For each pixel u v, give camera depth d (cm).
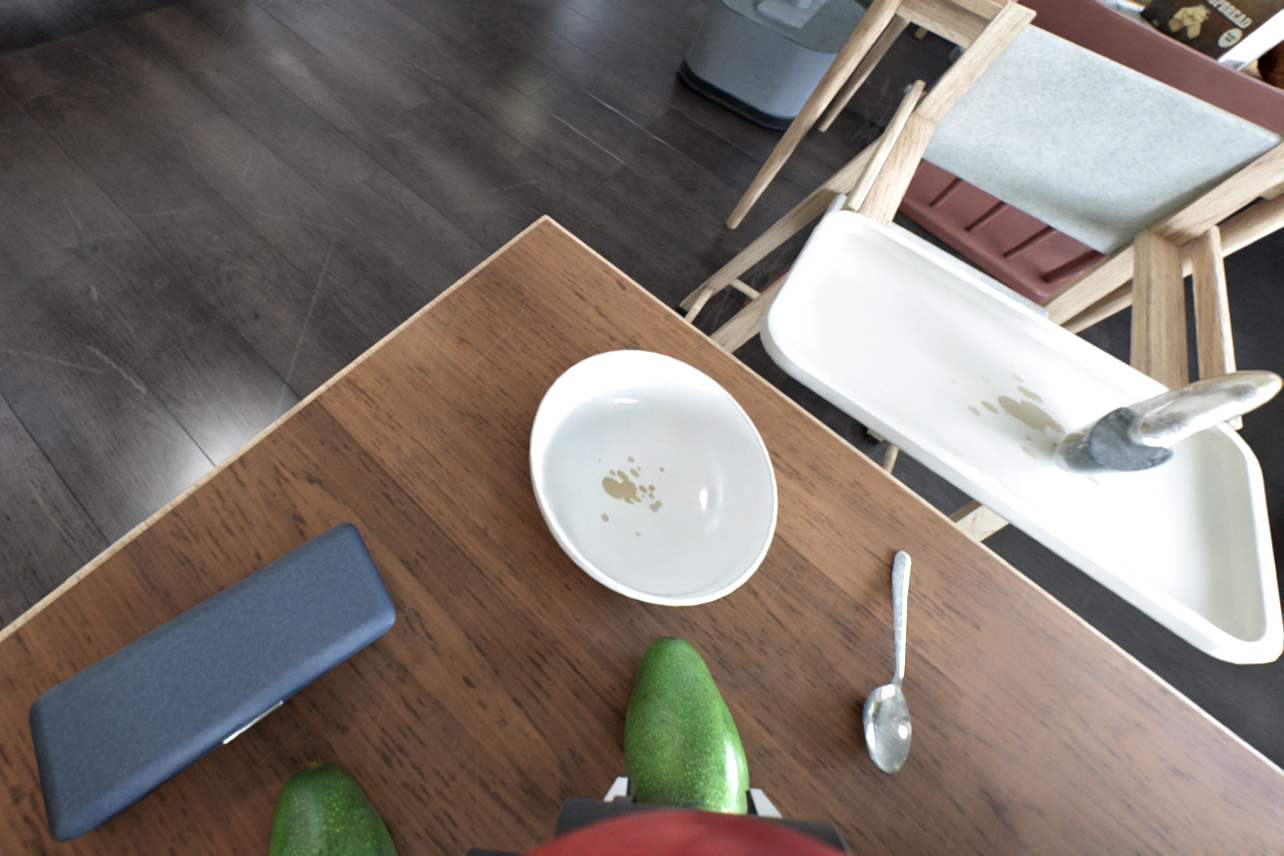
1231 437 48.9
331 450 36.6
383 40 189.5
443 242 143.9
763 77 183.4
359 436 37.4
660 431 39.3
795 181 180.6
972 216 108.9
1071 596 116.3
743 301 148.2
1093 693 35.4
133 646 26.5
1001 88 70.4
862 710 32.9
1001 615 37.3
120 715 25.0
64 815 23.0
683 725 26.6
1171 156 64.8
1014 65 68.4
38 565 92.2
